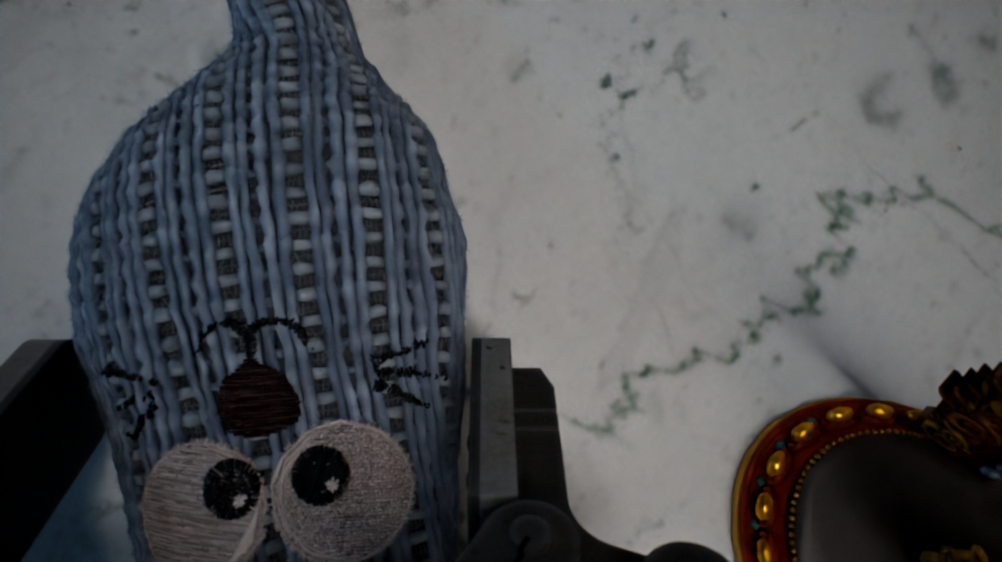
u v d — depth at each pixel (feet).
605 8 0.524
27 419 0.352
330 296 0.354
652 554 0.265
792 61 0.529
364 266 0.359
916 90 0.533
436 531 0.380
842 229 0.506
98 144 0.471
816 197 0.509
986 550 0.429
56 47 0.481
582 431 0.463
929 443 0.439
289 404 0.352
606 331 0.477
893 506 0.430
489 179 0.490
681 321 0.483
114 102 0.477
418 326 0.377
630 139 0.505
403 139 0.399
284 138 0.370
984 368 0.352
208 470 0.350
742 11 0.533
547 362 0.469
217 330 0.348
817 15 0.538
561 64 0.512
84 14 0.487
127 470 0.373
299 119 0.370
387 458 0.365
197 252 0.350
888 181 0.517
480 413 0.335
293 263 0.355
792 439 0.446
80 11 0.488
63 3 0.488
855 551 0.422
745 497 0.451
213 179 0.355
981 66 0.542
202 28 0.493
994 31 0.549
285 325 0.348
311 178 0.362
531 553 0.262
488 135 0.497
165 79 0.484
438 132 0.494
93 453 0.434
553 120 0.503
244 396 0.349
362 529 0.353
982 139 0.530
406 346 0.370
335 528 0.350
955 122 0.531
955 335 0.498
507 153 0.495
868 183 0.515
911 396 0.487
